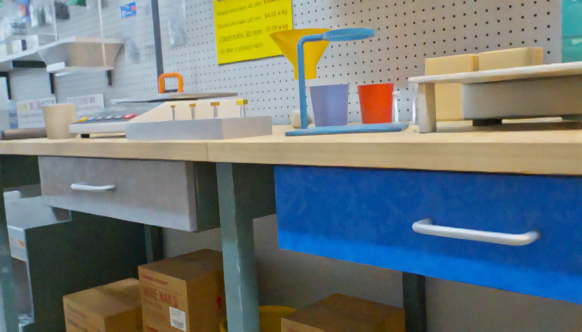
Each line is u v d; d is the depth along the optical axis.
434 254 0.636
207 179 0.982
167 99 1.351
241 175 0.896
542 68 0.620
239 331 0.915
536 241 0.554
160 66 1.885
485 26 1.174
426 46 1.274
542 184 0.543
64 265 1.945
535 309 1.171
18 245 1.989
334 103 1.142
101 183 1.167
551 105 0.776
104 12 2.244
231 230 0.898
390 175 0.665
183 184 0.962
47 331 1.909
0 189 1.700
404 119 1.337
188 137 0.950
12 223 2.107
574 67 0.597
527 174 0.555
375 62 1.375
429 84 0.739
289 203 0.788
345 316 1.234
